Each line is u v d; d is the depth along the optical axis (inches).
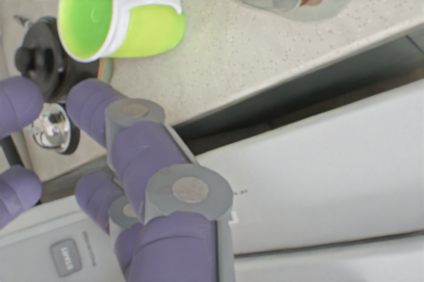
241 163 12.93
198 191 3.31
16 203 5.47
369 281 9.91
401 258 9.31
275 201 12.34
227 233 3.04
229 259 2.81
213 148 39.84
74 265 14.67
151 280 2.50
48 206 14.76
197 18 13.86
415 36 16.33
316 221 11.57
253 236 13.06
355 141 10.51
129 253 4.83
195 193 3.28
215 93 13.87
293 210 12.00
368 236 10.66
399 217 10.04
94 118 4.59
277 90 19.78
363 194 10.58
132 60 16.24
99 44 11.68
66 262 14.49
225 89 13.58
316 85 23.33
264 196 12.57
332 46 11.07
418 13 9.52
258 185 12.65
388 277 9.58
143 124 4.18
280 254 12.79
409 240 9.46
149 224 3.04
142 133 4.03
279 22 11.97
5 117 4.47
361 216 10.69
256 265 12.17
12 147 19.70
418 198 9.68
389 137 9.93
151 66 15.60
